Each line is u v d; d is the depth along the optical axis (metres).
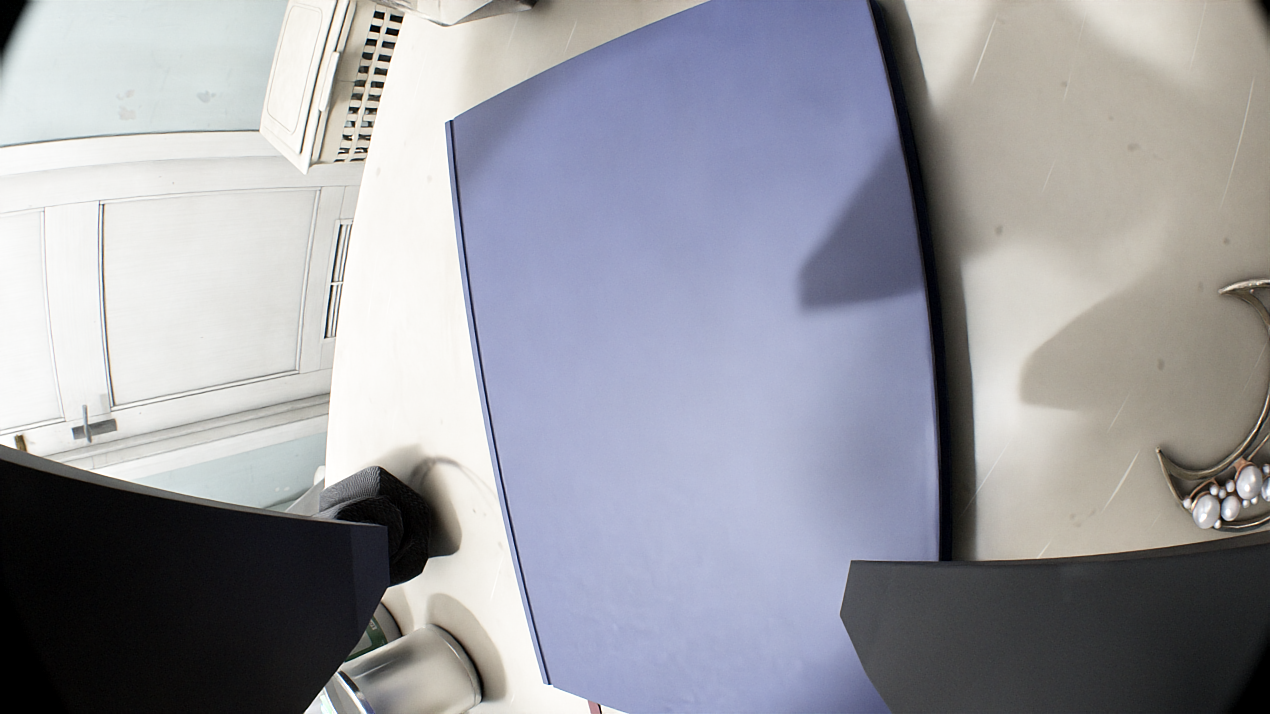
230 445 1.565
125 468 1.268
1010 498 0.132
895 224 0.127
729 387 0.156
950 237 0.135
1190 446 0.102
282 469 1.790
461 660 0.277
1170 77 0.094
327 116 1.010
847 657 0.145
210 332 1.467
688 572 0.172
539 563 0.209
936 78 0.130
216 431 1.548
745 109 0.143
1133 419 0.112
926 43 0.130
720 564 0.165
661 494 0.173
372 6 0.957
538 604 0.214
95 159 0.906
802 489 0.148
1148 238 0.105
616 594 0.190
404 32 0.248
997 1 0.116
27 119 0.717
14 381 0.954
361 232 0.283
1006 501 0.133
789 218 0.141
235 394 1.611
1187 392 0.102
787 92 0.136
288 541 0.061
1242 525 0.090
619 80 0.163
